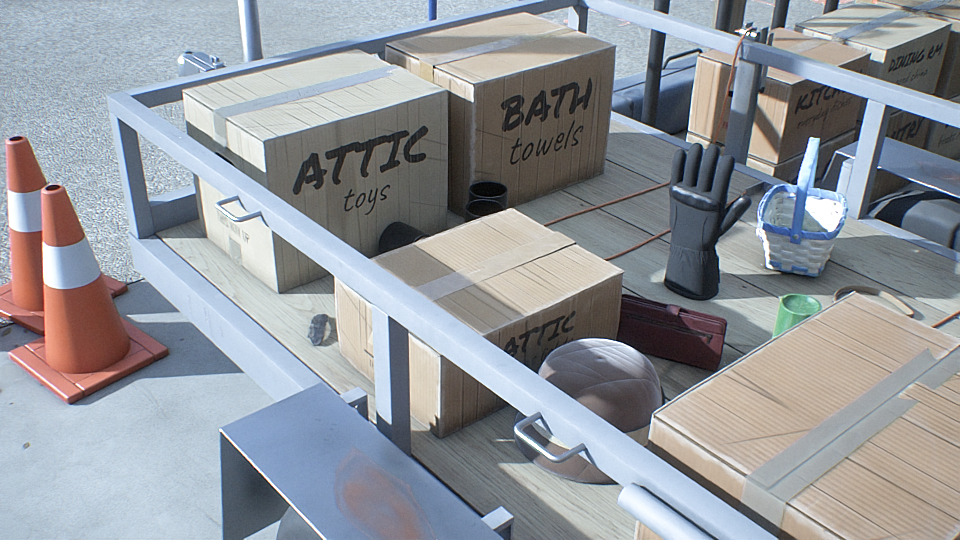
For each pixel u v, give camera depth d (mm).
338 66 2043
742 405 1117
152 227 2057
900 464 1039
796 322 1647
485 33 2252
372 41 2236
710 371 1695
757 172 2388
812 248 1906
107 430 2216
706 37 2341
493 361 1198
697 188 1821
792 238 1900
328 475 1314
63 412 2266
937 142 3395
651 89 3148
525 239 1744
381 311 1353
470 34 2244
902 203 2200
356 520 1245
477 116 2015
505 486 1445
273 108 1842
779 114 2685
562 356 1493
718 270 1896
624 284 1931
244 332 1769
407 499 1279
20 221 2490
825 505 985
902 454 1052
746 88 2345
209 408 2289
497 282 1618
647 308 1684
